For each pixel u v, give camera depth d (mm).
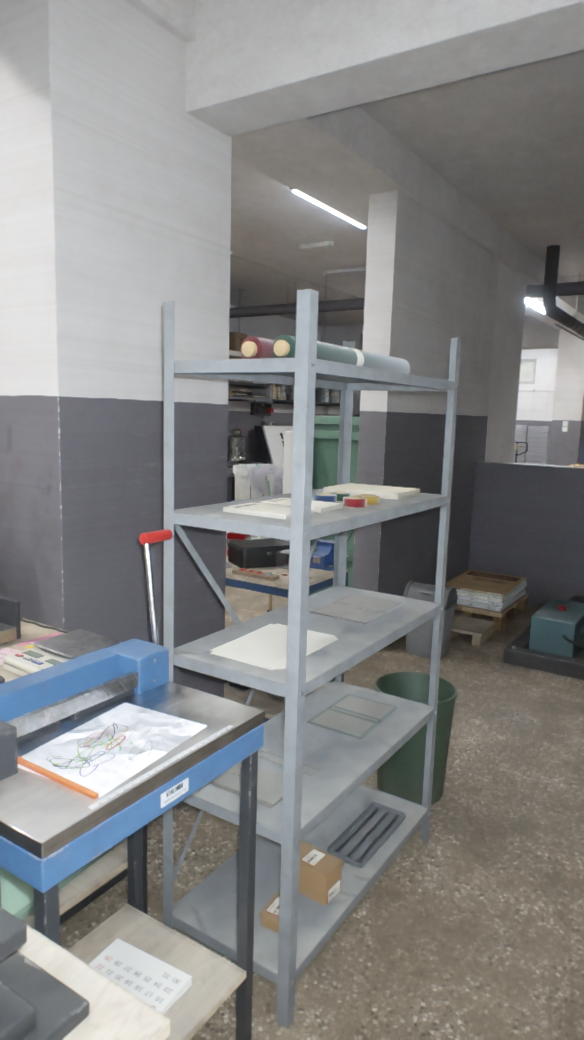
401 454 4864
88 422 2506
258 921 2030
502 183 4935
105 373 2548
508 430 7032
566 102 3666
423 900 2342
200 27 2669
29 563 2577
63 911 1917
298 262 7662
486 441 6462
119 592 2725
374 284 4533
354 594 2608
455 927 2222
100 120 2411
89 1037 798
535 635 4734
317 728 2378
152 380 2753
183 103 2735
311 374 1592
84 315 2441
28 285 2403
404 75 2407
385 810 2614
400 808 2638
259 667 1835
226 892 2149
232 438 10665
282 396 11461
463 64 2322
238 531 1745
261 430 11312
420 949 2126
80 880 2022
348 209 4813
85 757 1374
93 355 2493
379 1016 1885
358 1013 1893
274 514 1797
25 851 1129
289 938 1799
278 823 1819
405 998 1946
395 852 2389
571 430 10213
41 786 1266
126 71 2483
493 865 2537
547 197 5215
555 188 5010
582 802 2976
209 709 1613
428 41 2203
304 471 1613
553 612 4836
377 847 2368
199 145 2836
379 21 2282
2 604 2207
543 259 7197
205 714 1586
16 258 2422
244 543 3555
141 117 2563
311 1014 1885
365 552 4793
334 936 2168
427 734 2620
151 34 2562
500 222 5902
